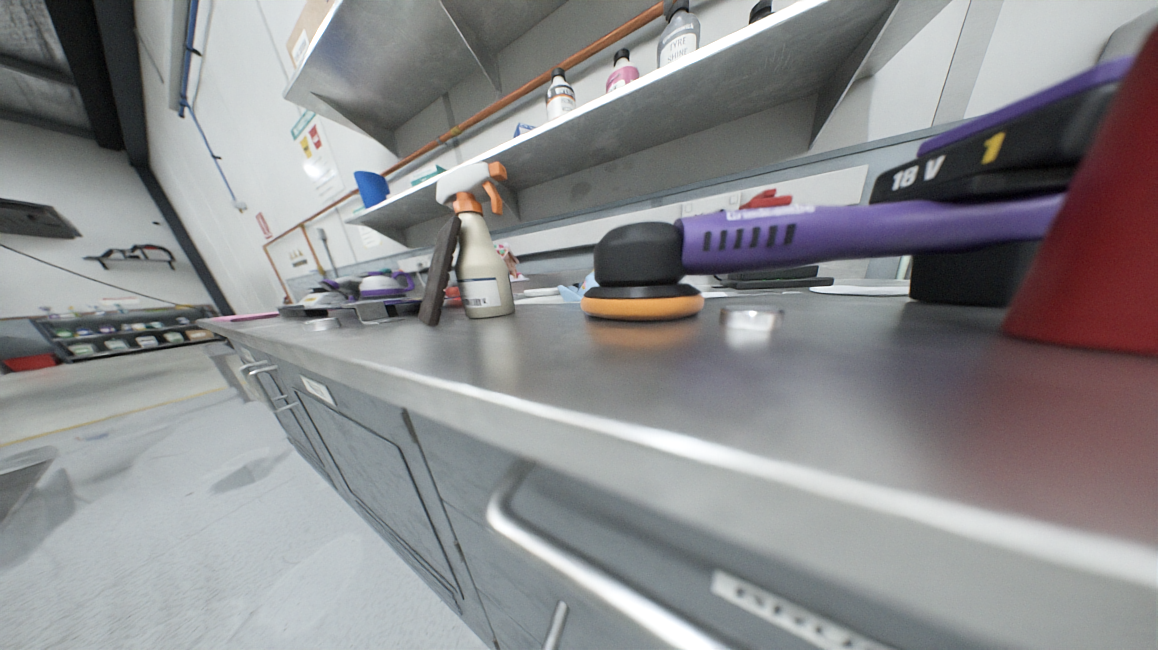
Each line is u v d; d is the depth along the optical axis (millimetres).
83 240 3479
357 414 299
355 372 143
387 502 391
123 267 3738
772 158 480
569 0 554
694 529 99
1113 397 58
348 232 1417
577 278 768
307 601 512
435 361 126
